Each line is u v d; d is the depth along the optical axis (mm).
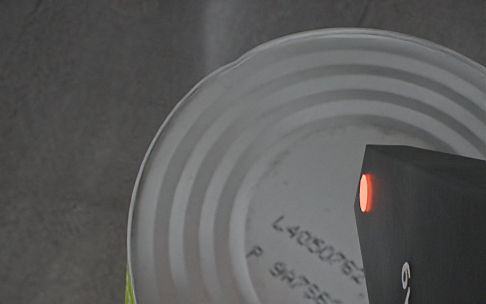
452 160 119
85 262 275
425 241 108
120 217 281
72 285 273
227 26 305
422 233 109
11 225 277
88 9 303
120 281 274
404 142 184
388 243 124
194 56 301
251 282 172
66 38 299
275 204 177
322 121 184
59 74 294
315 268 174
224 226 175
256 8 309
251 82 185
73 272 274
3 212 278
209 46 302
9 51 295
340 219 177
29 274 273
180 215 175
